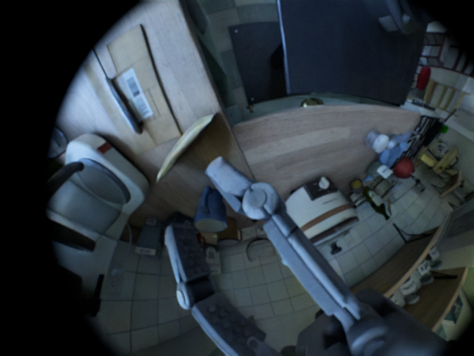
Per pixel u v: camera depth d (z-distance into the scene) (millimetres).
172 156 105
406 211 500
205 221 234
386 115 203
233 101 602
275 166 256
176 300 244
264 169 253
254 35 318
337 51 94
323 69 122
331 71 125
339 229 209
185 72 68
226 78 463
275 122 174
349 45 81
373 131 235
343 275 414
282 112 172
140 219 211
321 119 189
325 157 282
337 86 151
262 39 351
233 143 180
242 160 215
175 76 65
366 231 522
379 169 349
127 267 134
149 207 199
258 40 352
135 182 110
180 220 252
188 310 261
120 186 89
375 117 205
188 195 230
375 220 544
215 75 355
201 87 93
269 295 417
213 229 235
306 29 65
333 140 241
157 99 72
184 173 183
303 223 273
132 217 189
